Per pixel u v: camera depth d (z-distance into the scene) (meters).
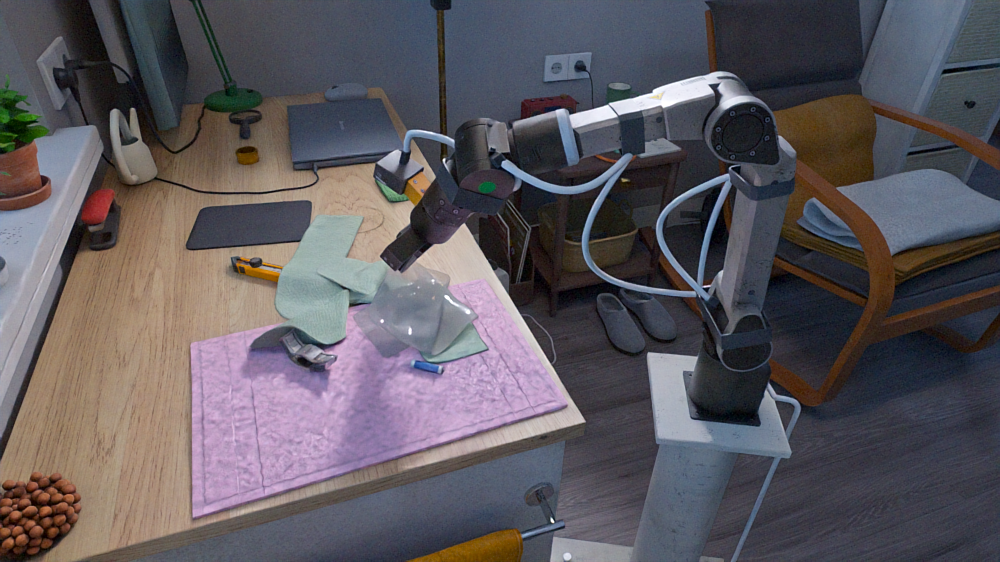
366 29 1.806
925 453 1.651
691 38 2.186
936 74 2.238
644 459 1.616
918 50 2.286
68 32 1.250
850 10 1.953
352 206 1.156
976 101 2.396
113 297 0.914
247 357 0.808
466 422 0.725
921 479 1.583
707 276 2.313
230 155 1.330
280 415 0.728
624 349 1.938
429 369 0.786
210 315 0.884
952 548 1.428
